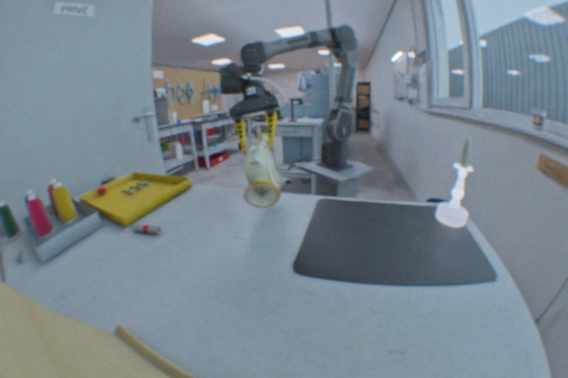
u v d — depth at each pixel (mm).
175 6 2218
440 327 160
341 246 341
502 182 651
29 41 282
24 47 271
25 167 390
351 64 542
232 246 358
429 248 299
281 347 178
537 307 236
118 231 386
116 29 680
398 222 390
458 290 201
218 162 3828
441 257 271
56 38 402
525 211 462
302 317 216
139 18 785
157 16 2365
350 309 220
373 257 304
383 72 4077
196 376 137
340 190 622
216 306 233
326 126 641
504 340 95
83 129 646
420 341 153
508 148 605
